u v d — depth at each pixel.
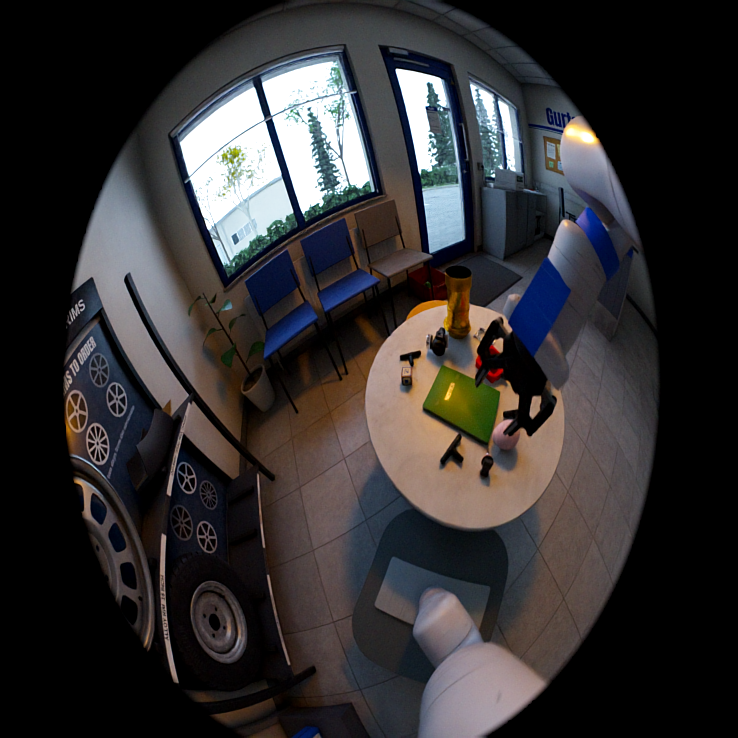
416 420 0.511
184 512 0.524
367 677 0.379
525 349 0.159
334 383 1.488
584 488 0.421
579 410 0.643
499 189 1.434
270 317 1.494
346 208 1.393
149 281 0.575
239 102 0.530
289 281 1.353
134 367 0.426
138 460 0.321
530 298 0.121
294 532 0.895
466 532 0.462
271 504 1.029
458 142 1.342
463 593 0.350
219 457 0.986
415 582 0.422
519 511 0.279
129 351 0.397
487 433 0.404
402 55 0.607
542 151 1.185
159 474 0.344
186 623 0.162
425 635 0.160
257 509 0.815
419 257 1.290
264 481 1.142
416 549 0.489
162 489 0.330
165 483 0.342
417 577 0.429
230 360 1.102
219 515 0.763
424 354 0.641
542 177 1.547
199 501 0.659
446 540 0.472
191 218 0.822
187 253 0.931
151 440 0.345
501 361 0.217
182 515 0.504
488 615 0.278
